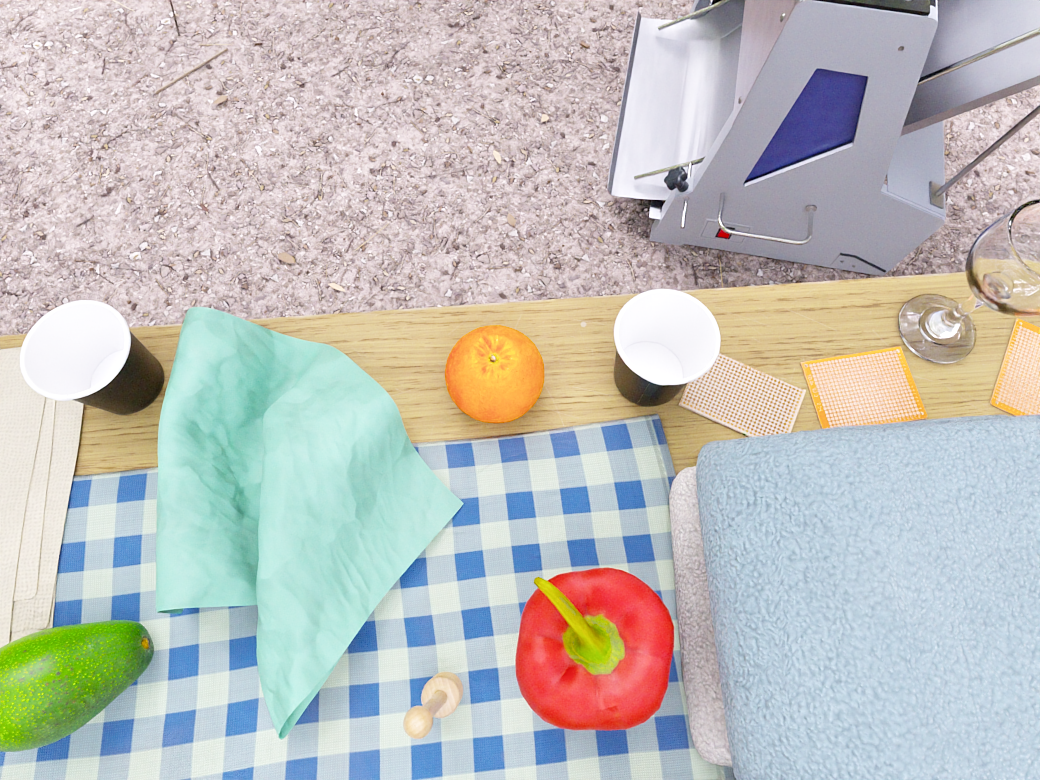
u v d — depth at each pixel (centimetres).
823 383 43.7
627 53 150.8
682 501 38.1
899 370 44.0
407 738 36.7
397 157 141.4
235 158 141.3
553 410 43.2
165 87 147.1
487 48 151.2
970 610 28.9
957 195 138.5
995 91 93.1
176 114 145.1
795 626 29.0
